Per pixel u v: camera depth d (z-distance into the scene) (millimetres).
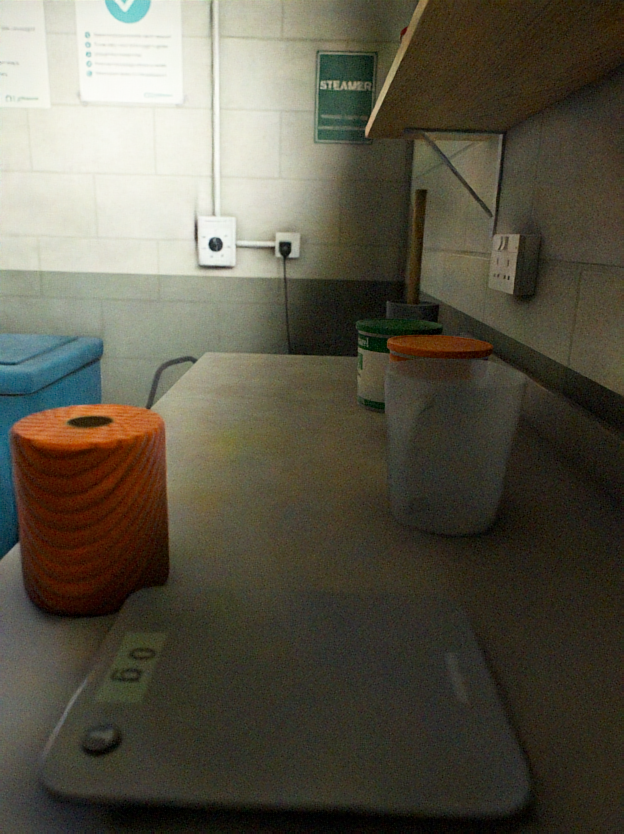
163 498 453
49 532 414
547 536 568
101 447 401
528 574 502
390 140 2311
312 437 829
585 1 525
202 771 287
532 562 521
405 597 431
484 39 631
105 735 301
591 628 434
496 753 302
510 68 734
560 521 600
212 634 385
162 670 352
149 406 2265
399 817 288
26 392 1796
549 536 569
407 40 659
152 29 2230
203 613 406
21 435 410
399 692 340
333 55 2238
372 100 2274
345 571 498
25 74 2276
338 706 329
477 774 289
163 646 372
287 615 406
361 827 282
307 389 1089
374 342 932
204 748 299
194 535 550
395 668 359
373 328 923
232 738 306
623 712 357
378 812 273
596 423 707
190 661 360
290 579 484
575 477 715
